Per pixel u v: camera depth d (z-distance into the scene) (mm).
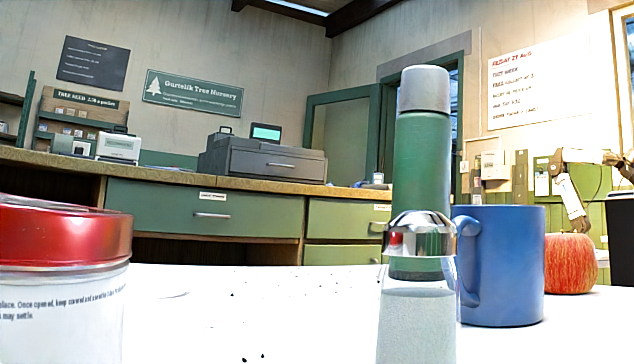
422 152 661
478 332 339
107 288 154
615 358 261
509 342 309
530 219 380
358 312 400
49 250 124
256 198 1647
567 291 507
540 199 3070
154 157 1926
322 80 5703
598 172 2795
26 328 111
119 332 165
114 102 4136
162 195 1442
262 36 5306
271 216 1669
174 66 4600
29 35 3724
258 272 621
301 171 1809
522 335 329
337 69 5644
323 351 274
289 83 5413
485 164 3379
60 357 121
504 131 3464
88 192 1737
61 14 3951
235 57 5050
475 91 3783
